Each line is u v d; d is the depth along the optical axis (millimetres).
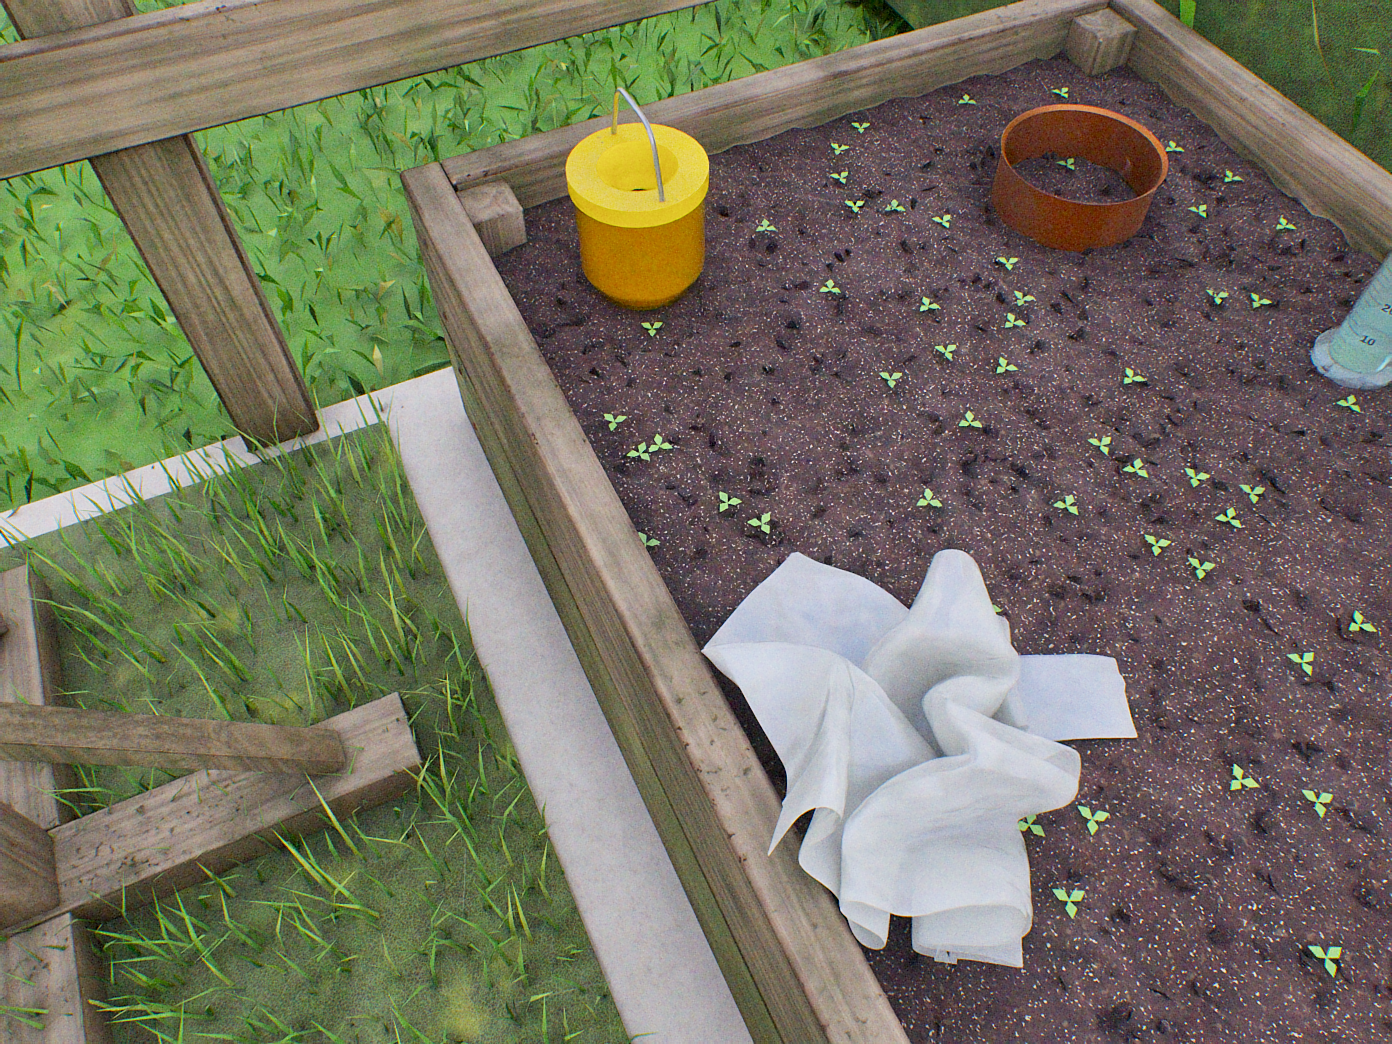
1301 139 898
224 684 924
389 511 995
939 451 754
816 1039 520
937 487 734
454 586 990
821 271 862
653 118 913
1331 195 889
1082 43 1025
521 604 979
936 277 861
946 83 1019
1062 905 570
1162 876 581
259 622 960
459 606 977
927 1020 537
